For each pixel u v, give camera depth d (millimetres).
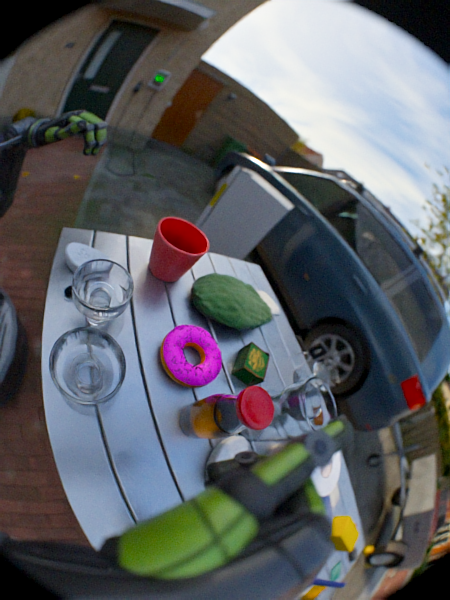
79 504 109
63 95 1065
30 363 598
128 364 257
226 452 235
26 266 767
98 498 129
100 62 870
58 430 152
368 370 1305
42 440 465
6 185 211
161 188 2138
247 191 1141
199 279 420
